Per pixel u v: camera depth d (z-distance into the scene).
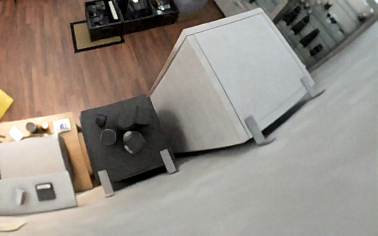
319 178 0.168
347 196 0.095
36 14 2.638
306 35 1.955
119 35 2.623
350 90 0.406
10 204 0.472
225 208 0.241
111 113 0.946
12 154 0.811
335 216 0.081
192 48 0.803
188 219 0.252
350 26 1.499
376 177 0.083
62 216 0.429
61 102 1.920
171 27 2.867
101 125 0.802
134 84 2.215
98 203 0.547
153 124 0.937
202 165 0.669
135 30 2.681
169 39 2.720
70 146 1.055
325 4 1.708
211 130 0.729
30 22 2.531
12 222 0.356
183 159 1.017
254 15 0.992
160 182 0.646
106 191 0.670
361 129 0.195
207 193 0.353
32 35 2.404
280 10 2.119
